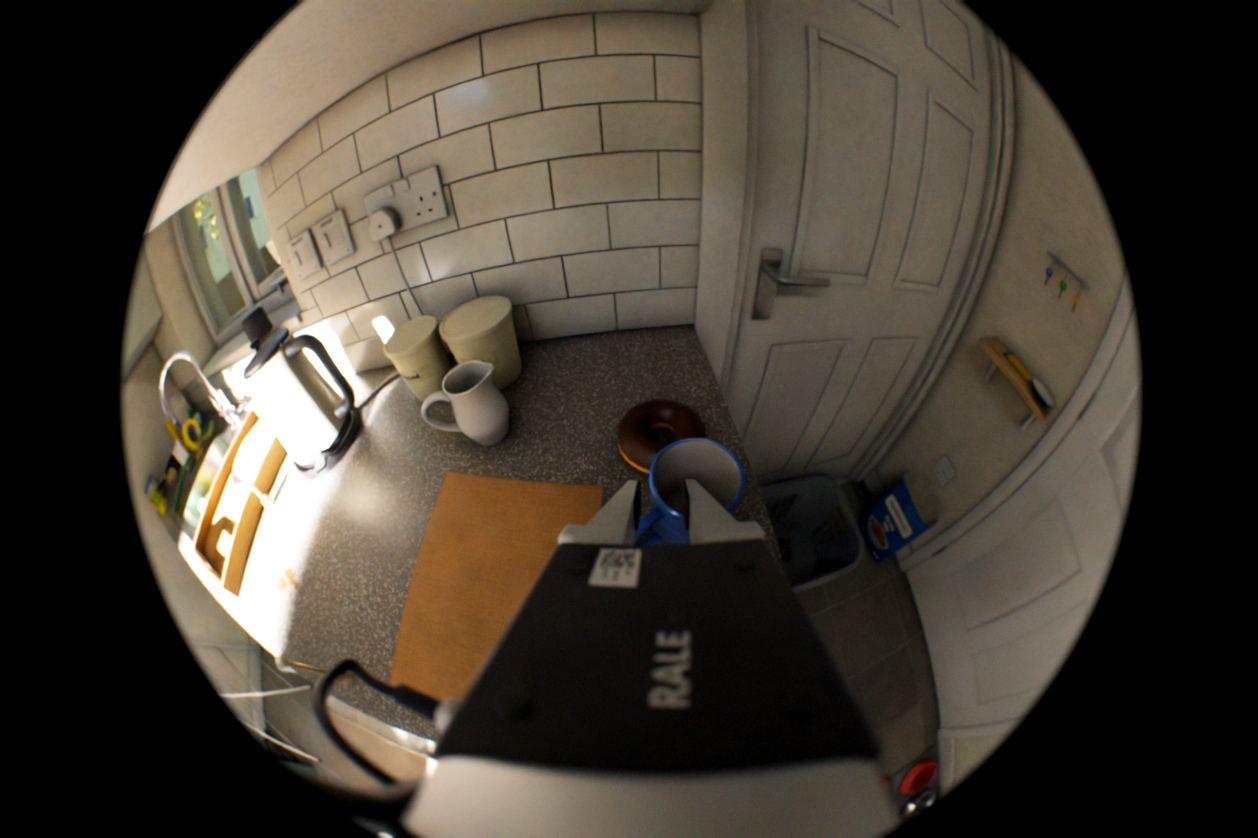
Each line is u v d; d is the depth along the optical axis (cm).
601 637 5.4
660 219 44.1
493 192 37.8
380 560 27.7
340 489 34.3
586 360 52.3
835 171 40.8
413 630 22.0
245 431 39.0
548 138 33.6
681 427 37.4
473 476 36.7
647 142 35.6
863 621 79.9
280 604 18.1
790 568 102.7
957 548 62.5
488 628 23.7
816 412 87.4
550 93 28.9
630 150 36.3
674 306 55.2
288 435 29.8
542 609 6.3
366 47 10.4
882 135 33.8
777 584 6.7
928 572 74.6
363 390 50.6
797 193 44.6
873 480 117.4
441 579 26.9
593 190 40.0
